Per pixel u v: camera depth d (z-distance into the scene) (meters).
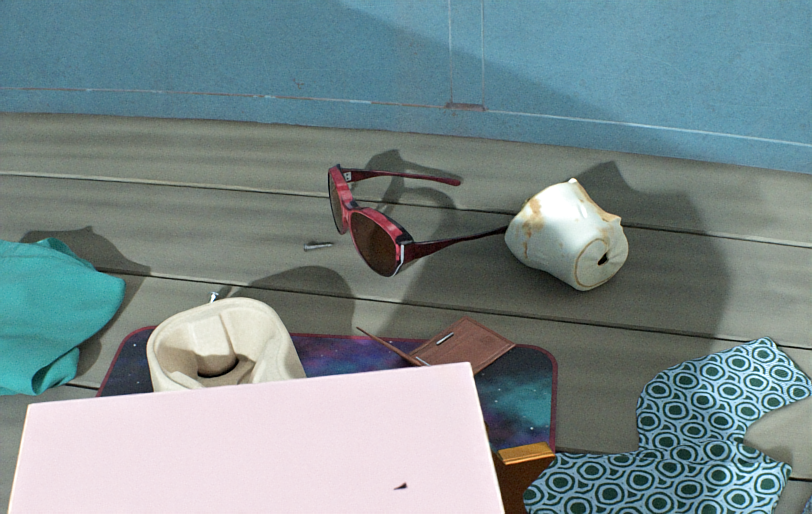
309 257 0.989
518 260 0.972
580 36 1.032
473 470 0.443
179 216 1.052
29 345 0.866
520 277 0.953
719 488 0.739
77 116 1.231
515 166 1.095
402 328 0.905
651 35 1.013
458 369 0.491
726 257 0.965
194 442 0.462
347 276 0.964
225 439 0.462
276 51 1.118
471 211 1.036
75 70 1.186
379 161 1.112
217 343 0.847
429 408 0.472
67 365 0.856
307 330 0.908
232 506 0.433
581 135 1.099
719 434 0.789
